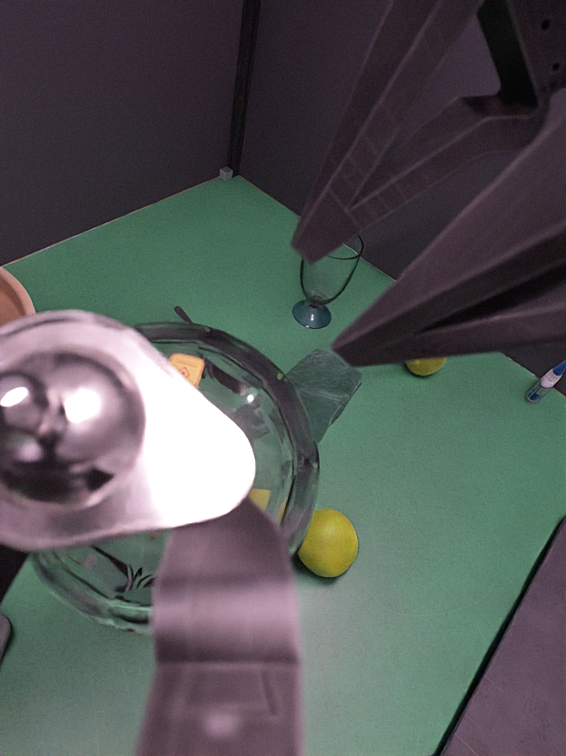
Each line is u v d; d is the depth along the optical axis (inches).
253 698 2.41
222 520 3.55
